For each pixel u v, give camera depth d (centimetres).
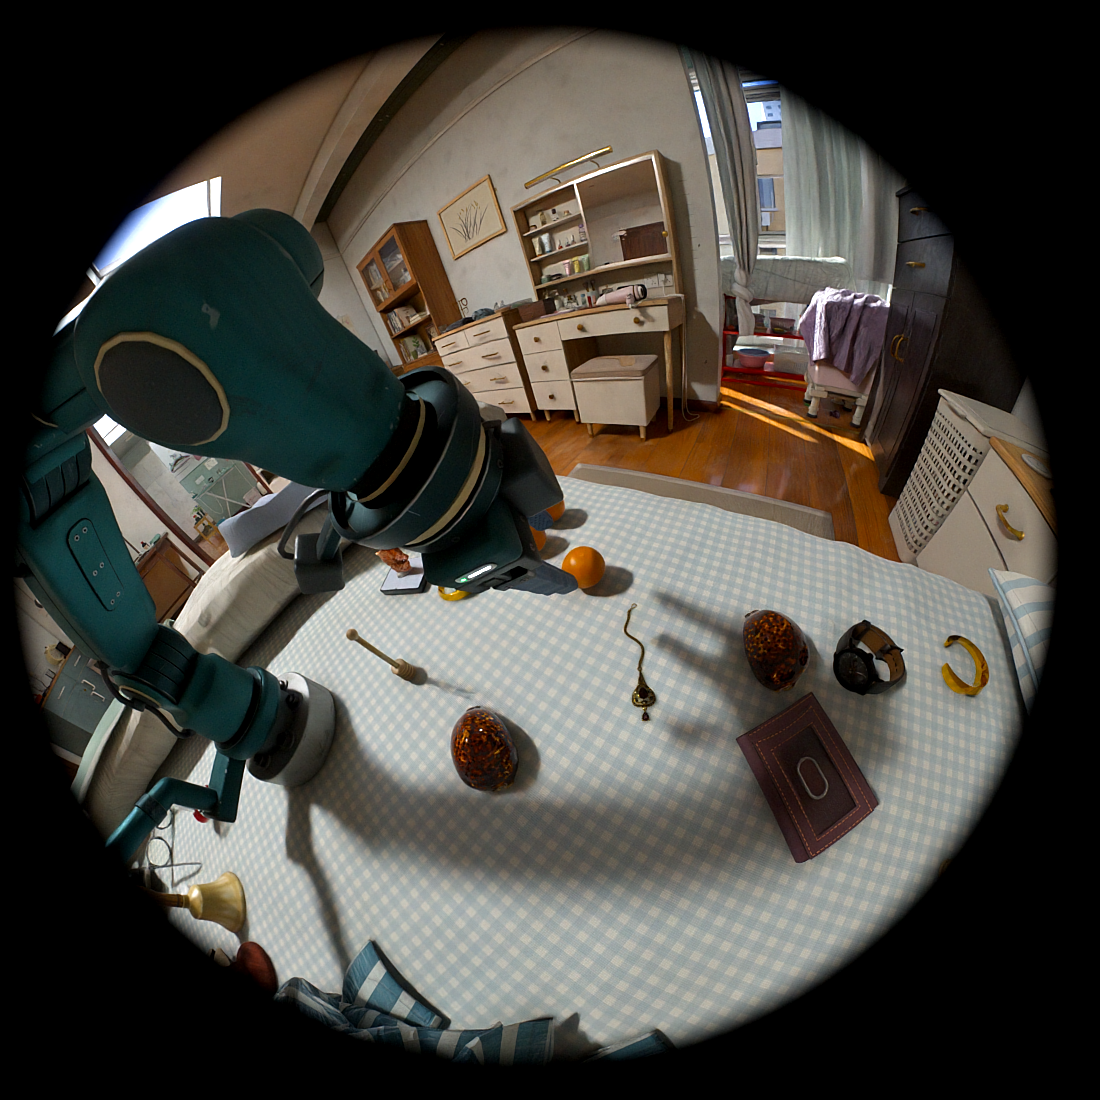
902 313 49.6
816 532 81.3
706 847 13.5
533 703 26.2
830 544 26.9
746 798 14.9
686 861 13.3
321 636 40.3
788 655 18.3
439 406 8.7
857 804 9.8
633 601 31.1
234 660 39.0
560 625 31.6
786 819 11.8
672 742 20.1
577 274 133.9
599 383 140.0
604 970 8.5
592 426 167.6
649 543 36.3
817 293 93.0
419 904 14.0
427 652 33.5
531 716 25.3
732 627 25.3
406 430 7.7
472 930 12.2
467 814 19.7
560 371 163.8
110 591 8.5
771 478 107.4
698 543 34.0
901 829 7.1
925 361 42.6
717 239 92.8
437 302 193.4
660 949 8.9
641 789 18.3
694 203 79.8
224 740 17.4
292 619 45.8
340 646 37.9
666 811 16.3
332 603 45.7
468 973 9.3
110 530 8.3
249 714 20.2
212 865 13.8
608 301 117.1
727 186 69.7
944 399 36.3
